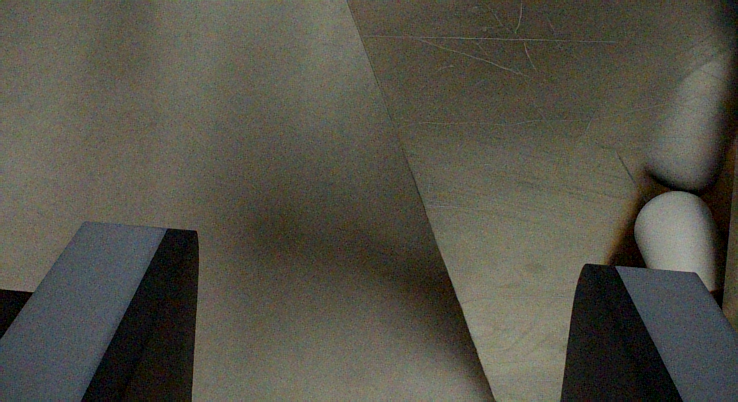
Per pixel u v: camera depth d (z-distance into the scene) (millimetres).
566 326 1022
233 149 1446
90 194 1455
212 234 1419
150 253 90
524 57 673
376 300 1371
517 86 701
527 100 713
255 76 1469
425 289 1367
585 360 93
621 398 80
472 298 999
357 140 1428
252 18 1491
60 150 1477
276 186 1425
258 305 1388
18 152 1485
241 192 1429
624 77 674
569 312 994
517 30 651
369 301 1371
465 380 1332
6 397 66
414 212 1394
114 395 68
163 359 84
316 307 1378
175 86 1480
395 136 1423
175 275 86
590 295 93
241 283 1398
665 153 741
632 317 85
